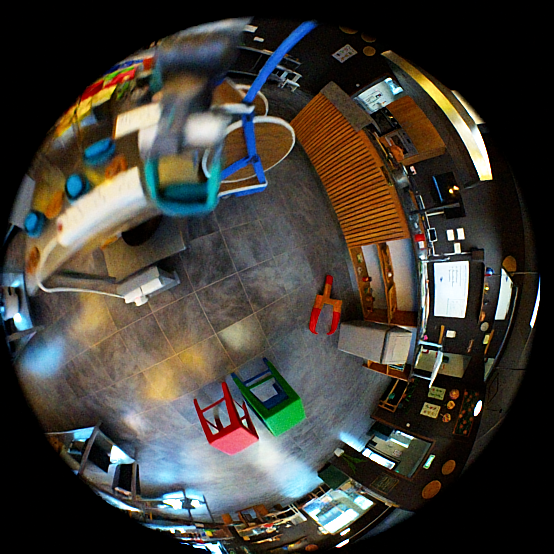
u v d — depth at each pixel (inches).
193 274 38.68
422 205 74.91
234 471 39.57
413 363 46.89
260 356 47.95
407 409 87.90
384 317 62.25
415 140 39.20
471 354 50.54
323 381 63.37
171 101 2.05
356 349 56.64
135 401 26.97
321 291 60.63
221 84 8.59
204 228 39.75
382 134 56.52
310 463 67.52
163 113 2.51
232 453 23.94
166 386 33.16
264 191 48.59
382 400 111.73
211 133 4.12
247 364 45.77
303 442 60.38
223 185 35.99
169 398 33.02
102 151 4.25
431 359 119.47
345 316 69.08
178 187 7.23
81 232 5.64
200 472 31.47
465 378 51.64
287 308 52.79
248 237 46.12
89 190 5.14
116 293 27.81
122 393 25.11
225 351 42.58
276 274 50.74
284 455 54.15
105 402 20.40
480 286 43.23
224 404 41.38
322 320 61.13
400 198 33.33
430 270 90.65
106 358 24.33
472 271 49.68
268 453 49.17
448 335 80.94
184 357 36.75
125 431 21.20
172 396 33.60
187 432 33.72
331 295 63.65
